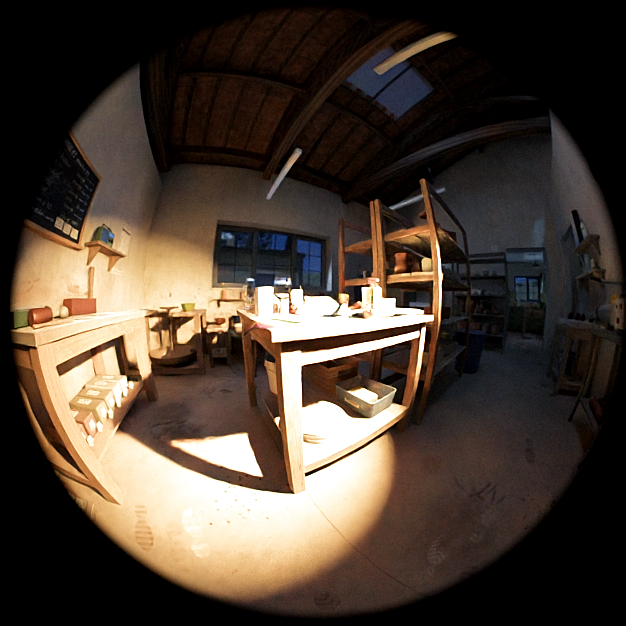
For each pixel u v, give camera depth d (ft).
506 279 6.010
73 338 0.660
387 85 3.365
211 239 8.057
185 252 7.358
